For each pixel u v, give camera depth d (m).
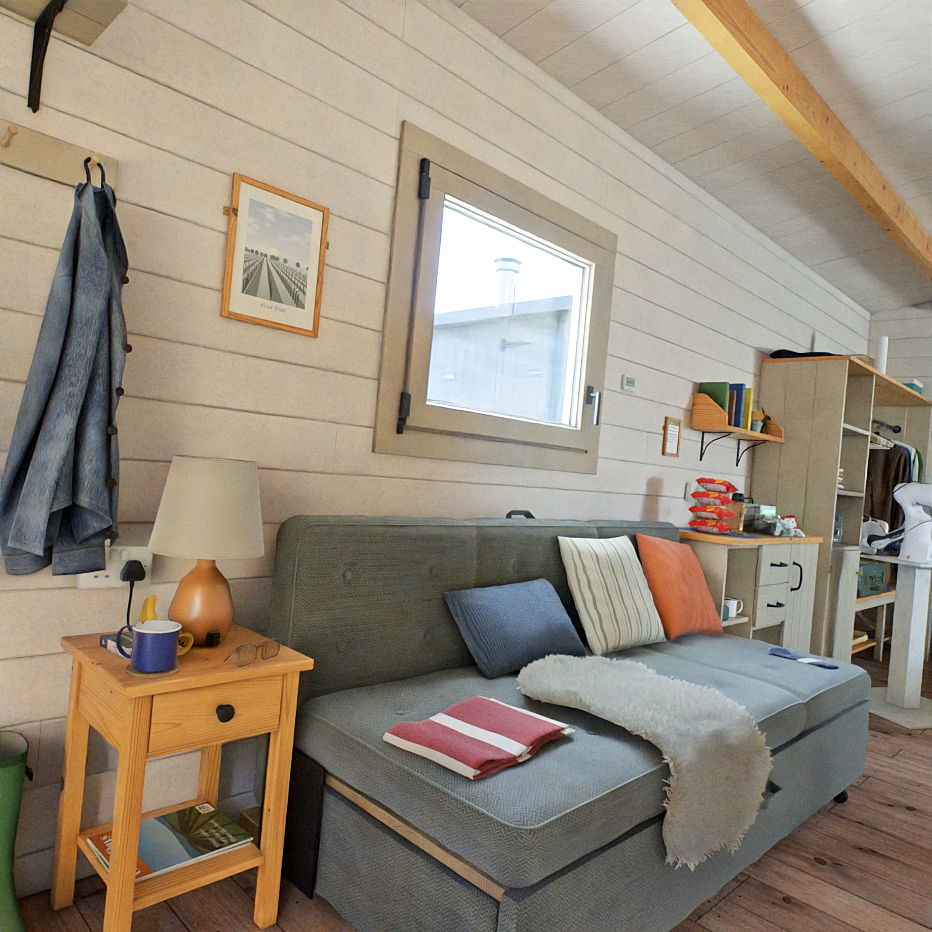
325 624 1.707
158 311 1.607
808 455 3.731
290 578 1.663
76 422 1.331
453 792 1.239
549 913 1.161
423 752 1.335
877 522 4.002
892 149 3.017
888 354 5.175
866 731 2.411
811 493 3.708
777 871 1.857
